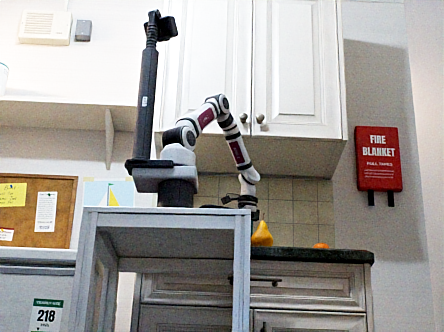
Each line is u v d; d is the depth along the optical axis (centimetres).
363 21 337.6
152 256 215.0
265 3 296.6
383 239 291.1
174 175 203.1
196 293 219.9
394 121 314.9
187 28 291.2
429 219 101.5
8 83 316.6
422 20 112.7
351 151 307.9
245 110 274.9
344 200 297.9
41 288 210.1
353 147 308.7
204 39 288.0
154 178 203.8
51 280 211.3
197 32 289.4
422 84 109.4
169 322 215.6
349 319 218.2
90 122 302.0
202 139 273.6
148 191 212.1
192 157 209.1
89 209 184.7
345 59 328.1
